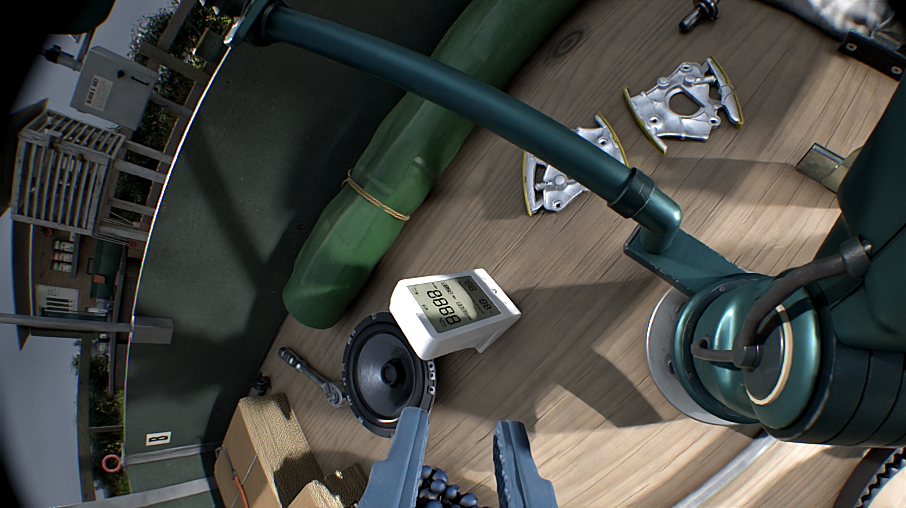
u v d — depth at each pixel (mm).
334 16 294
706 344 151
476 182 416
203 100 264
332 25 148
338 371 507
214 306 466
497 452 108
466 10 331
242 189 379
